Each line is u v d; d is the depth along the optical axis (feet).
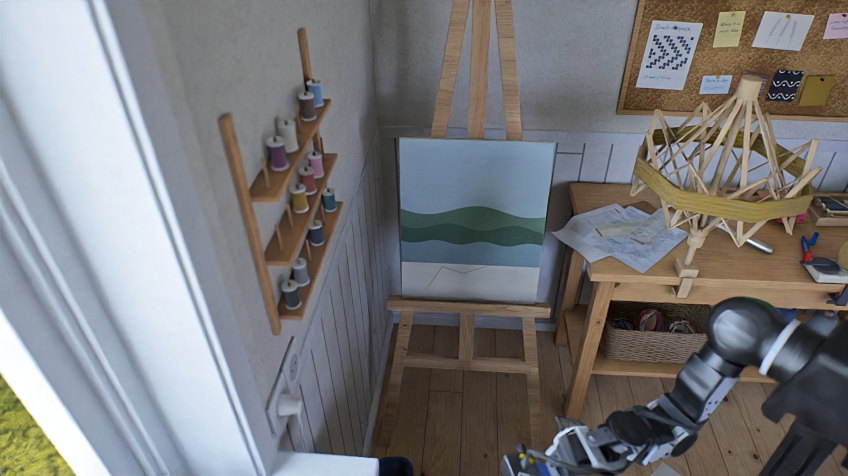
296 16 3.253
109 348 2.246
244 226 2.626
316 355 4.050
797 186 3.968
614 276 5.152
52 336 2.059
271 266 3.021
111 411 2.390
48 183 1.848
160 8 1.824
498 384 7.295
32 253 1.862
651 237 5.561
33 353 1.965
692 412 2.985
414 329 8.119
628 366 6.583
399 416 6.923
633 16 5.365
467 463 6.392
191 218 2.029
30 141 1.751
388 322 7.889
